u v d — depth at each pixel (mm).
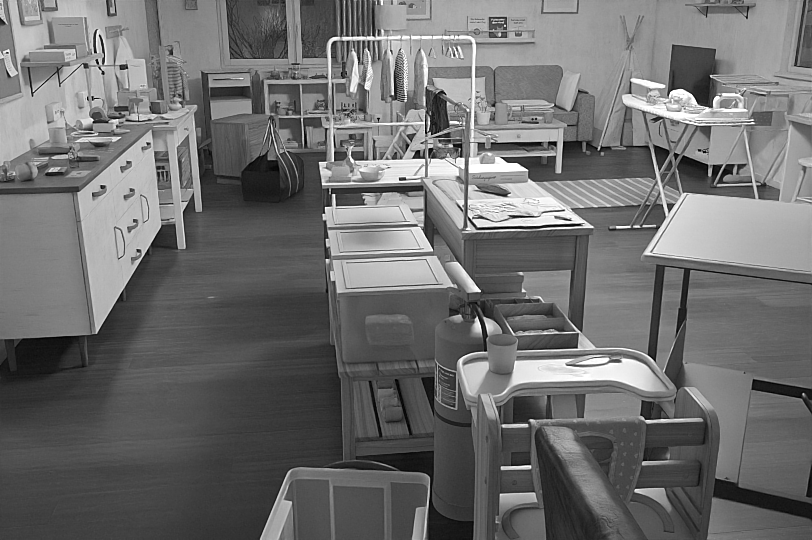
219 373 3507
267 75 8812
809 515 1882
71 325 3460
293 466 2800
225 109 8129
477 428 1604
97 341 3846
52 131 4130
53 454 2883
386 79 5260
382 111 9094
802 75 6541
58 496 2637
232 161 7073
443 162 4276
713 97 7965
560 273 4788
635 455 1486
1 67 3775
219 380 3442
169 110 5761
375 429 2808
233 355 3686
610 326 4001
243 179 6538
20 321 3426
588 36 9136
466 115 2730
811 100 6450
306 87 8905
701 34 8148
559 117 8467
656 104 5161
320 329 3977
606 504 992
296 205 6428
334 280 2663
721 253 1860
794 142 5890
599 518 962
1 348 3624
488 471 1473
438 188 3491
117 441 2966
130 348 3766
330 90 5334
